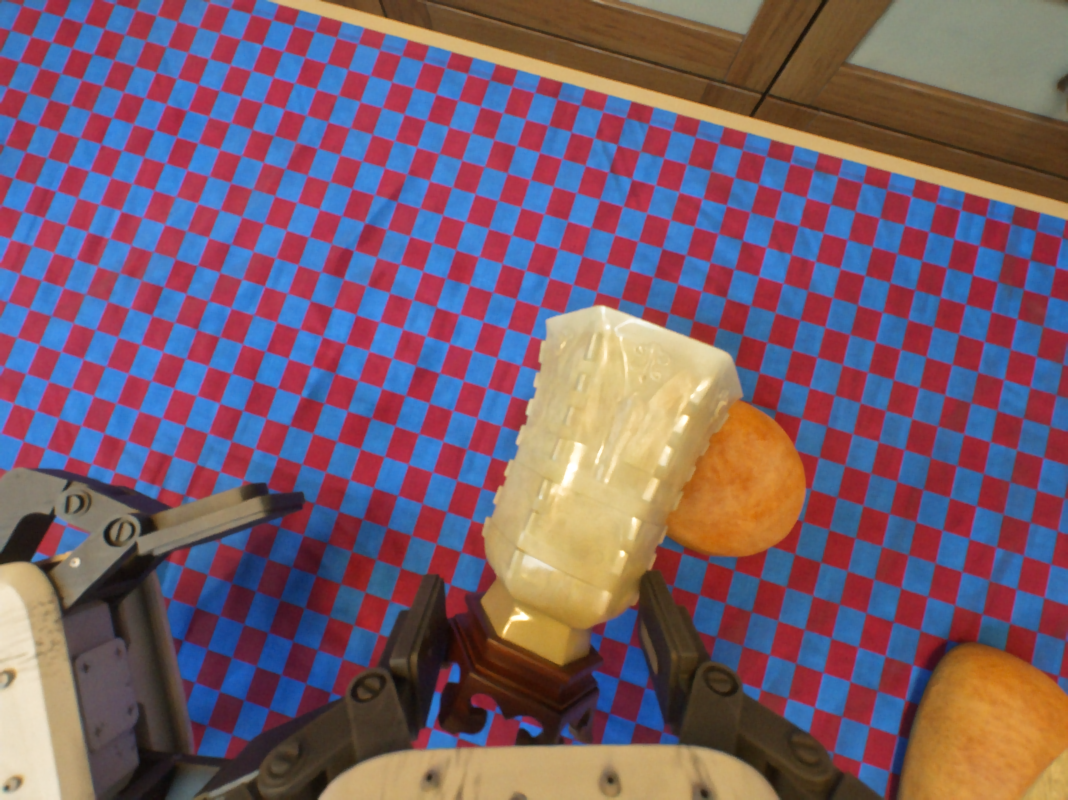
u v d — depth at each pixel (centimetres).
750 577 24.5
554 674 13.5
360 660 24.4
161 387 26.2
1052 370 25.3
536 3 36.8
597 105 27.5
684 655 11.8
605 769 8.6
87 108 28.2
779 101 38.4
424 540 25.0
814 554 24.5
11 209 27.6
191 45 28.5
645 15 34.9
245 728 24.2
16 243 27.3
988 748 19.7
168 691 15.8
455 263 26.6
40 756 11.4
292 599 24.8
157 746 14.8
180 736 15.6
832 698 23.7
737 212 26.6
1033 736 19.2
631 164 27.1
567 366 15.1
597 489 13.8
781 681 23.9
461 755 8.9
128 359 26.4
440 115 27.6
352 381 26.0
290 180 27.4
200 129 27.9
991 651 21.9
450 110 27.7
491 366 26.0
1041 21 27.9
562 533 13.7
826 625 24.1
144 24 28.7
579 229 26.7
